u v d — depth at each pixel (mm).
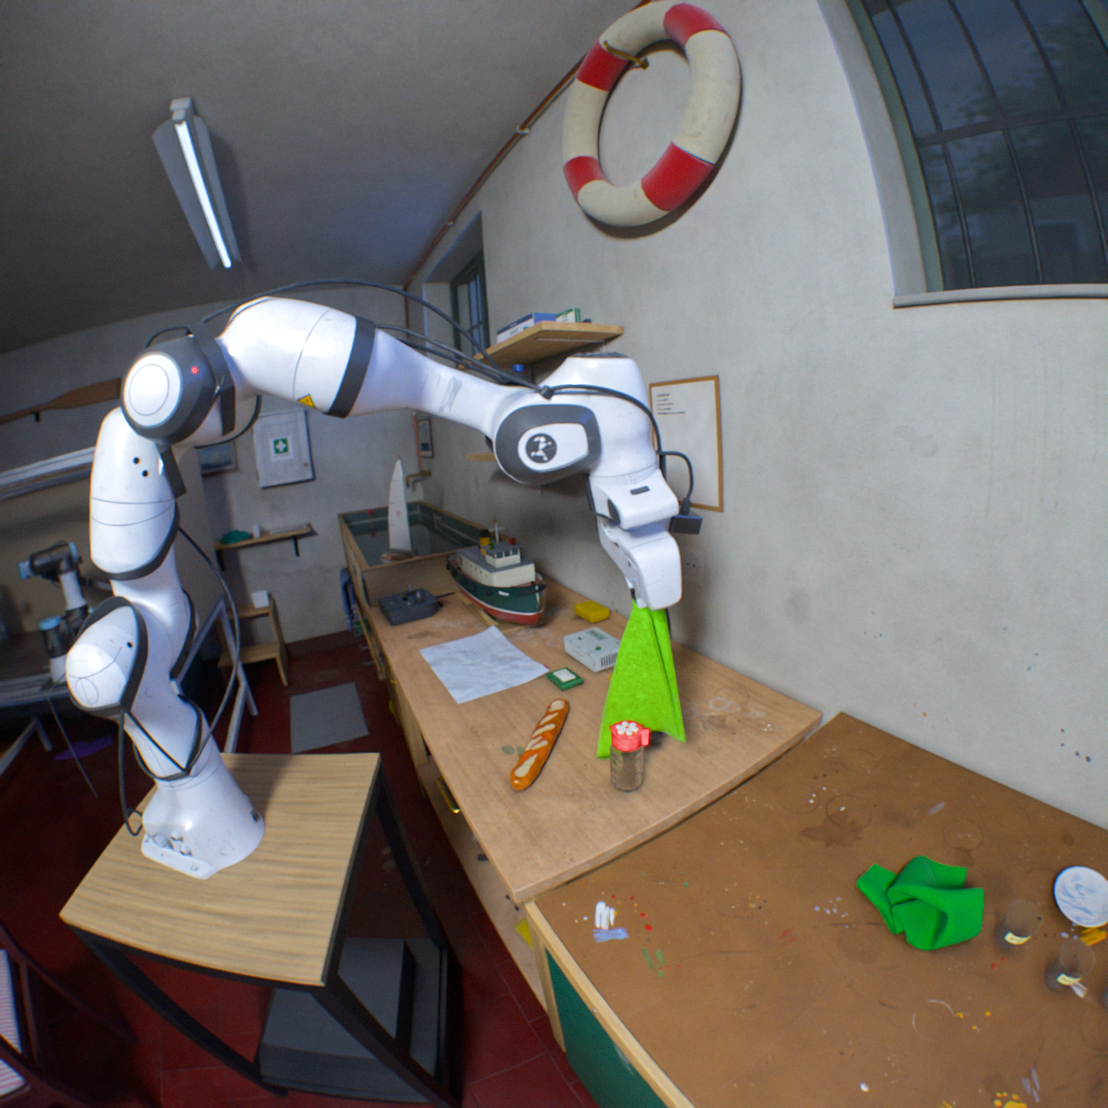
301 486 2788
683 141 627
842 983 275
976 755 484
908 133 469
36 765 1458
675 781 647
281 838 559
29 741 1630
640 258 946
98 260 1257
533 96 1045
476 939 1048
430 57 808
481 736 803
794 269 635
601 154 949
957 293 412
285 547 2803
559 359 1340
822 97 458
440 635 1249
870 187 468
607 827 573
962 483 484
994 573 458
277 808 621
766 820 517
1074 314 289
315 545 2897
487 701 918
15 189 584
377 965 759
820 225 565
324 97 877
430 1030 671
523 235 1372
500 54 833
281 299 408
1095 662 326
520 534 1828
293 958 368
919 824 433
